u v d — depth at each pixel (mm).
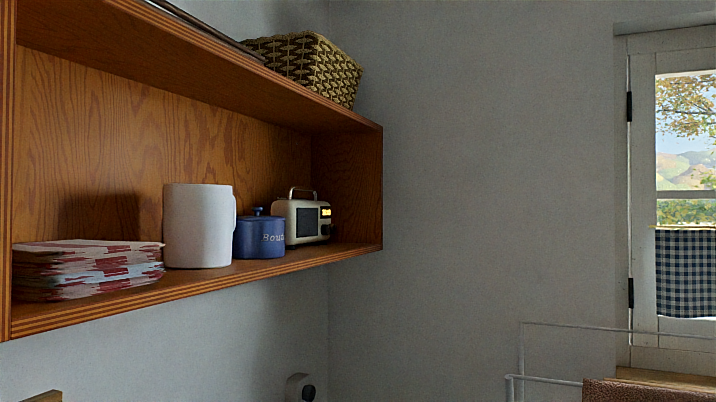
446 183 1374
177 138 885
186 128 907
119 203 764
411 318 1404
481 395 1325
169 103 866
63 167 676
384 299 1436
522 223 1295
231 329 1046
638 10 1203
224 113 1014
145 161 814
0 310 395
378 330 1441
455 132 1367
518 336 1201
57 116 668
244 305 1092
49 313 434
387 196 1439
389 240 1434
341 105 1138
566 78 1262
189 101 915
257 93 874
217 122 992
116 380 767
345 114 1075
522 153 1299
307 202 1148
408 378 1403
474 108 1349
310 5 1404
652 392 728
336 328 1492
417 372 1394
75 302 475
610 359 1210
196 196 730
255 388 1131
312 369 1406
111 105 751
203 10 965
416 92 1412
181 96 895
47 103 655
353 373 1468
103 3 492
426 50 1404
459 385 1348
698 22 1219
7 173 401
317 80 1011
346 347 1478
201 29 651
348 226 1335
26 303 469
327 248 1137
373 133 1313
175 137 880
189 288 604
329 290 1503
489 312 1322
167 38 593
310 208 1145
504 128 1318
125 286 558
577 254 1243
